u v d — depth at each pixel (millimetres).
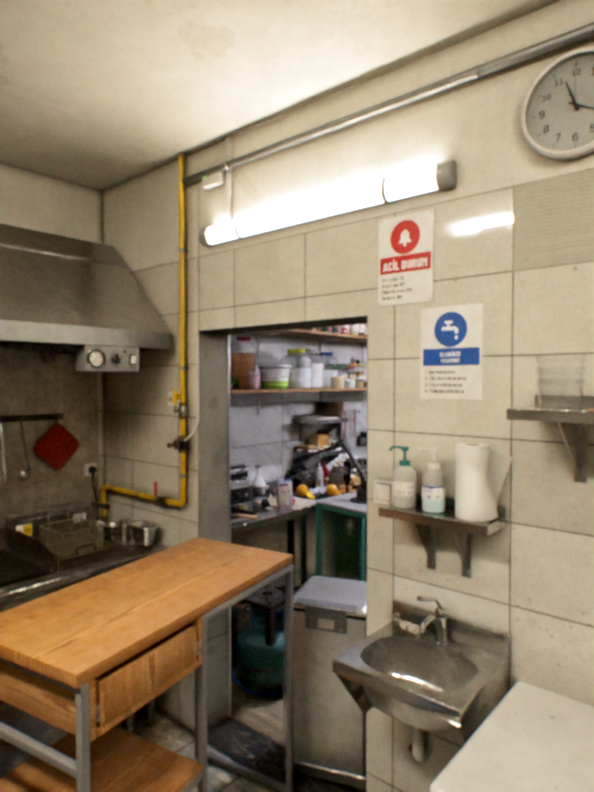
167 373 2740
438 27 1656
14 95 2053
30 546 2498
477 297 1707
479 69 1644
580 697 1538
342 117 1976
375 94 1931
